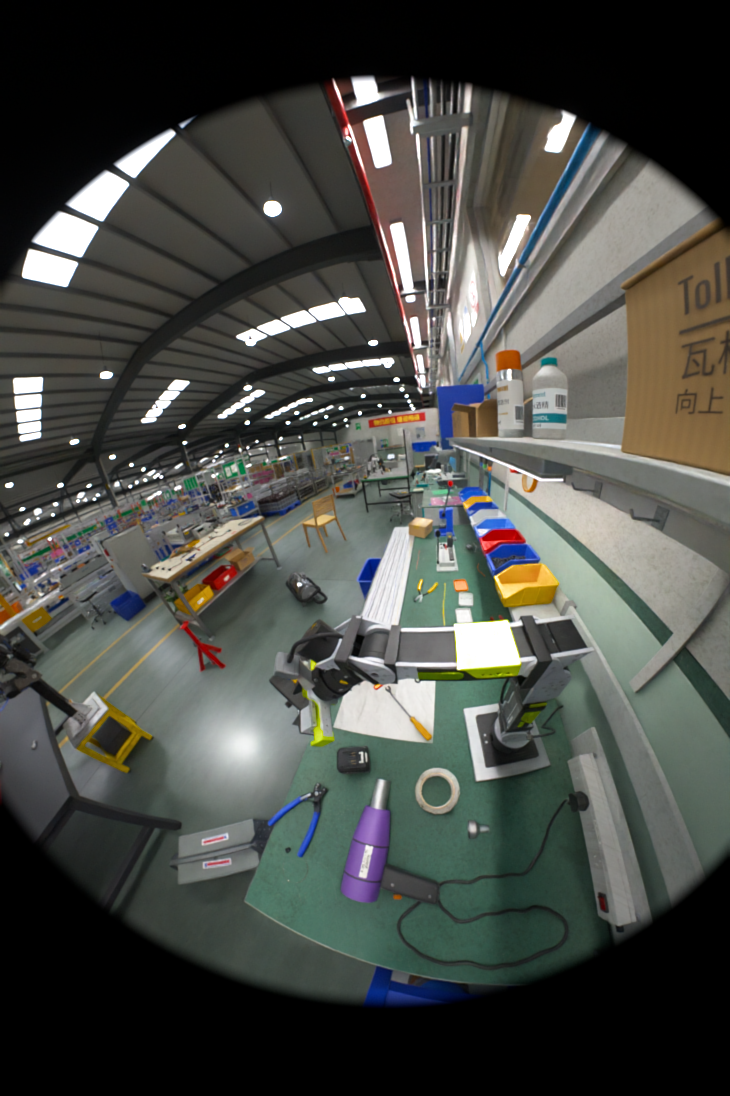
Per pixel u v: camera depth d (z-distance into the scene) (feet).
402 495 12.604
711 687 0.313
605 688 0.841
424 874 0.575
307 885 0.505
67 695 2.731
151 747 2.491
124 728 2.240
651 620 0.727
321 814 0.967
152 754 2.362
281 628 6.317
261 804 2.087
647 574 0.791
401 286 5.206
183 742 2.820
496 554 2.347
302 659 3.132
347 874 0.533
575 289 0.785
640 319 0.168
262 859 0.611
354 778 1.234
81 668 3.836
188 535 10.517
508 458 1.036
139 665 4.558
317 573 9.155
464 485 7.705
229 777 2.410
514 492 3.085
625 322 0.568
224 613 7.140
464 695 1.810
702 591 0.448
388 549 4.833
